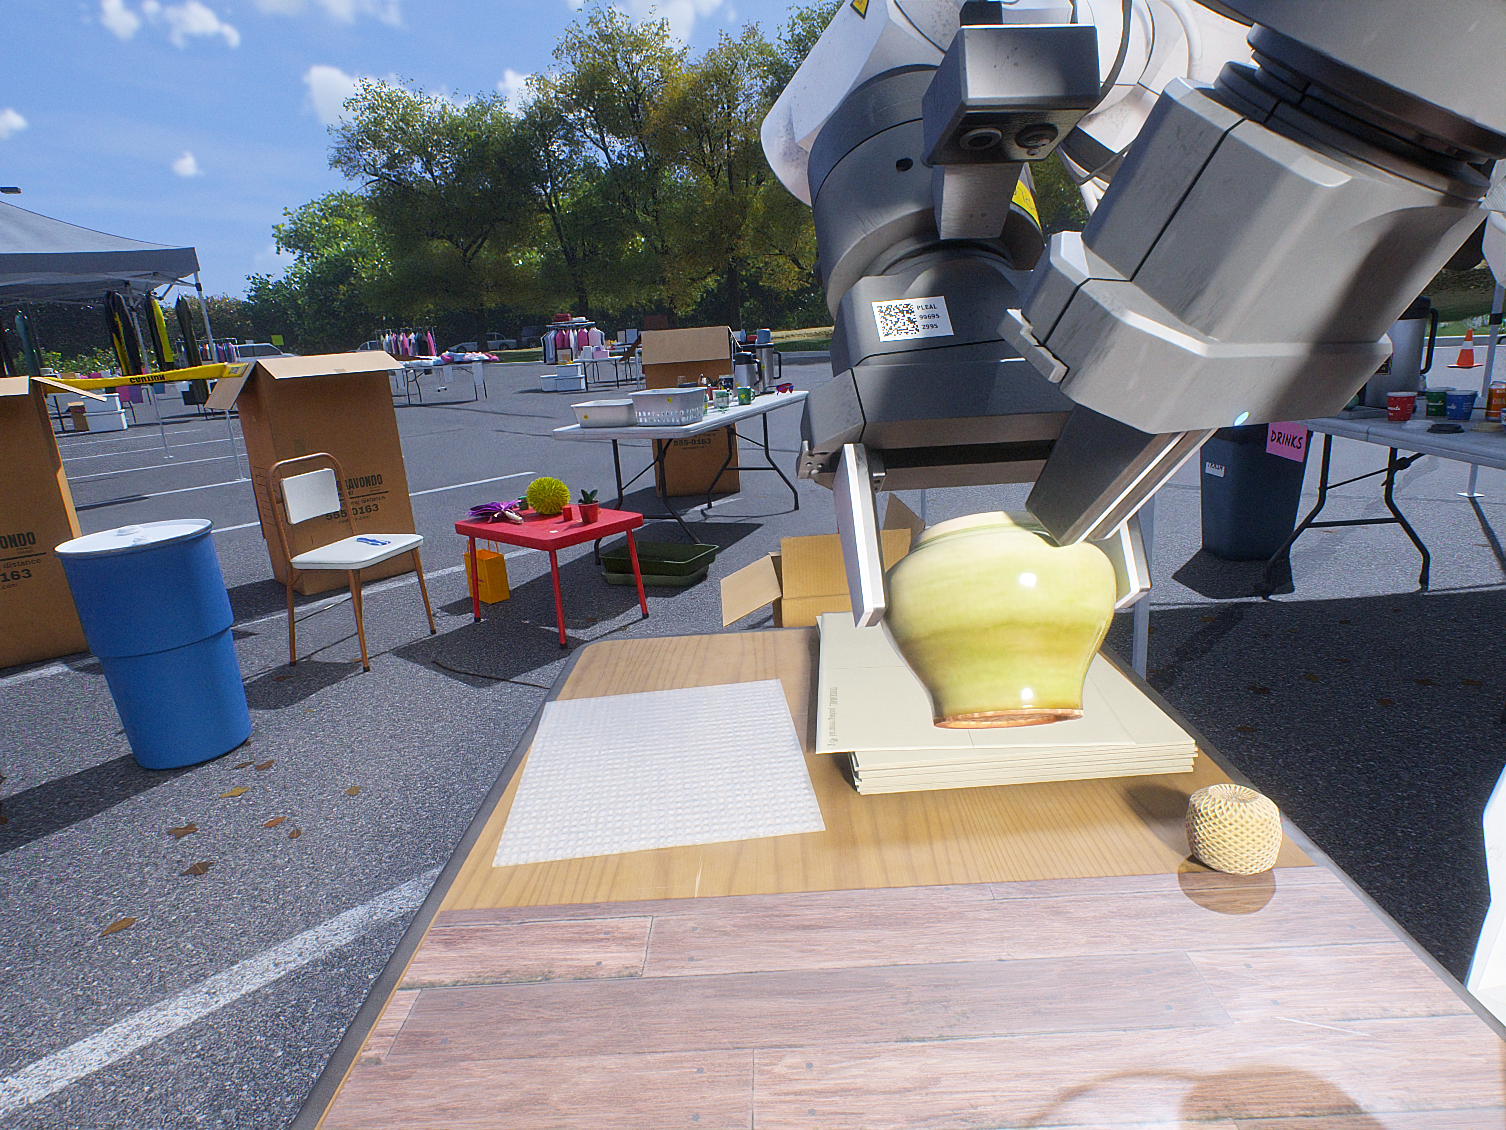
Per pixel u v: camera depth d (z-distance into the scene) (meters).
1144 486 0.272
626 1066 0.570
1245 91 0.200
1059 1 0.388
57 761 2.842
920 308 0.328
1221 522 4.106
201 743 2.734
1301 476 3.959
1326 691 2.716
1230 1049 0.551
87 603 2.551
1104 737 0.886
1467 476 5.439
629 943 0.684
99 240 8.349
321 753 2.769
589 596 4.222
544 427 12.160
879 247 0.341
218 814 2.442
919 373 0.315
